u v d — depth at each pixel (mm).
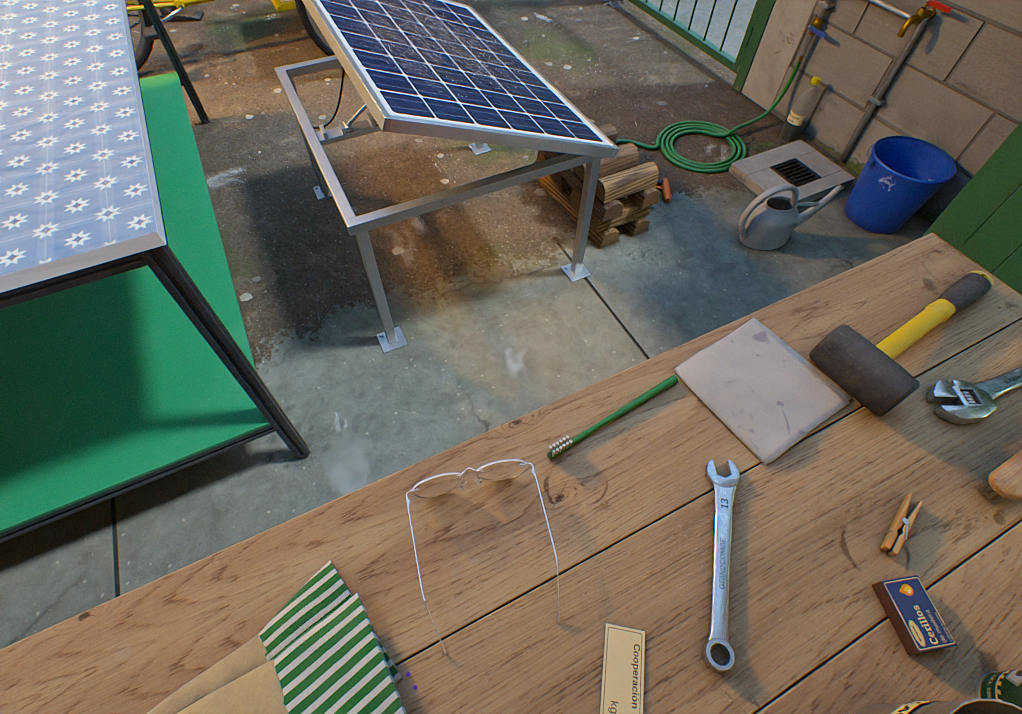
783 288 1851
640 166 1828
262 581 488
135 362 1359
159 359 1365
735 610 479
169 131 1978
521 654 456
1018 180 1561
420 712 431
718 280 1870
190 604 476
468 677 446
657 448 573
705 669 451
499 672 448
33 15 1210
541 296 1814
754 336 661
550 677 446
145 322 1437
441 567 497
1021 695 404
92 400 1291
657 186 2151
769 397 605
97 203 822
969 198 1700
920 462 567
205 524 1341
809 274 1893
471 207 2089
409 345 1683
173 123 2010
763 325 672
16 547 1302
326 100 2548
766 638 466
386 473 1428
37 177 858
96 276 804
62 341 1395
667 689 442
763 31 2404
